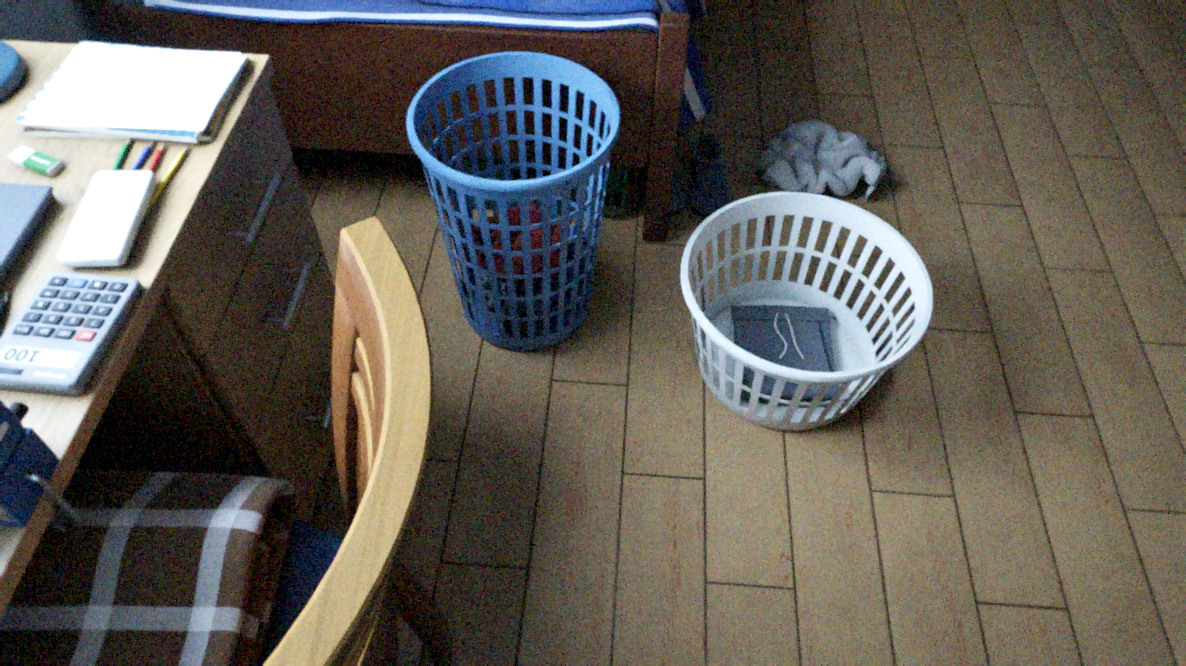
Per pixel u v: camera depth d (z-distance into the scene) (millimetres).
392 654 1029
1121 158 2245
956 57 2508
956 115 2342
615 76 1700
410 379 598
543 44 1657
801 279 1885
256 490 982
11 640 879
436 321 1878
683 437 1708
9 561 744
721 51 2508
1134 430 1733
